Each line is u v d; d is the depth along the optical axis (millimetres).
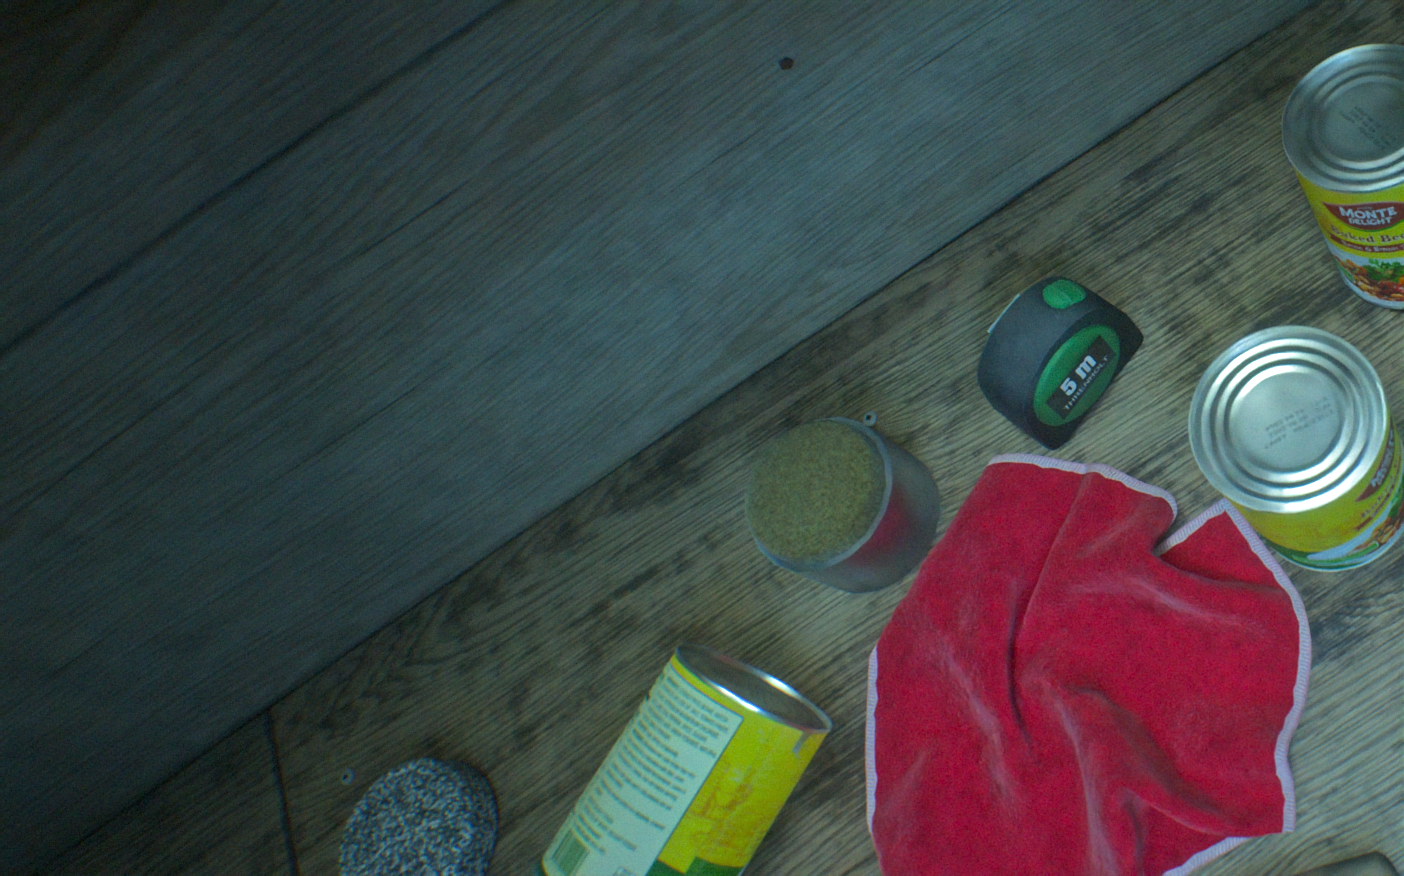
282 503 516
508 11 417
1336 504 438
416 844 524
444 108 429
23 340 397
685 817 463
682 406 622
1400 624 508
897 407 600
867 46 519
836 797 522
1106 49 604
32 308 389
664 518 599
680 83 479
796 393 615
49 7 330
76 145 361
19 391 407
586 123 468
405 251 462
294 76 388
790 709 519
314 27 380
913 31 527
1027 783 497
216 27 362
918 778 508
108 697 536
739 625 566
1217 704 503
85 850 583
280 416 483
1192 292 595
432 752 569
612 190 498
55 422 424
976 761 514
